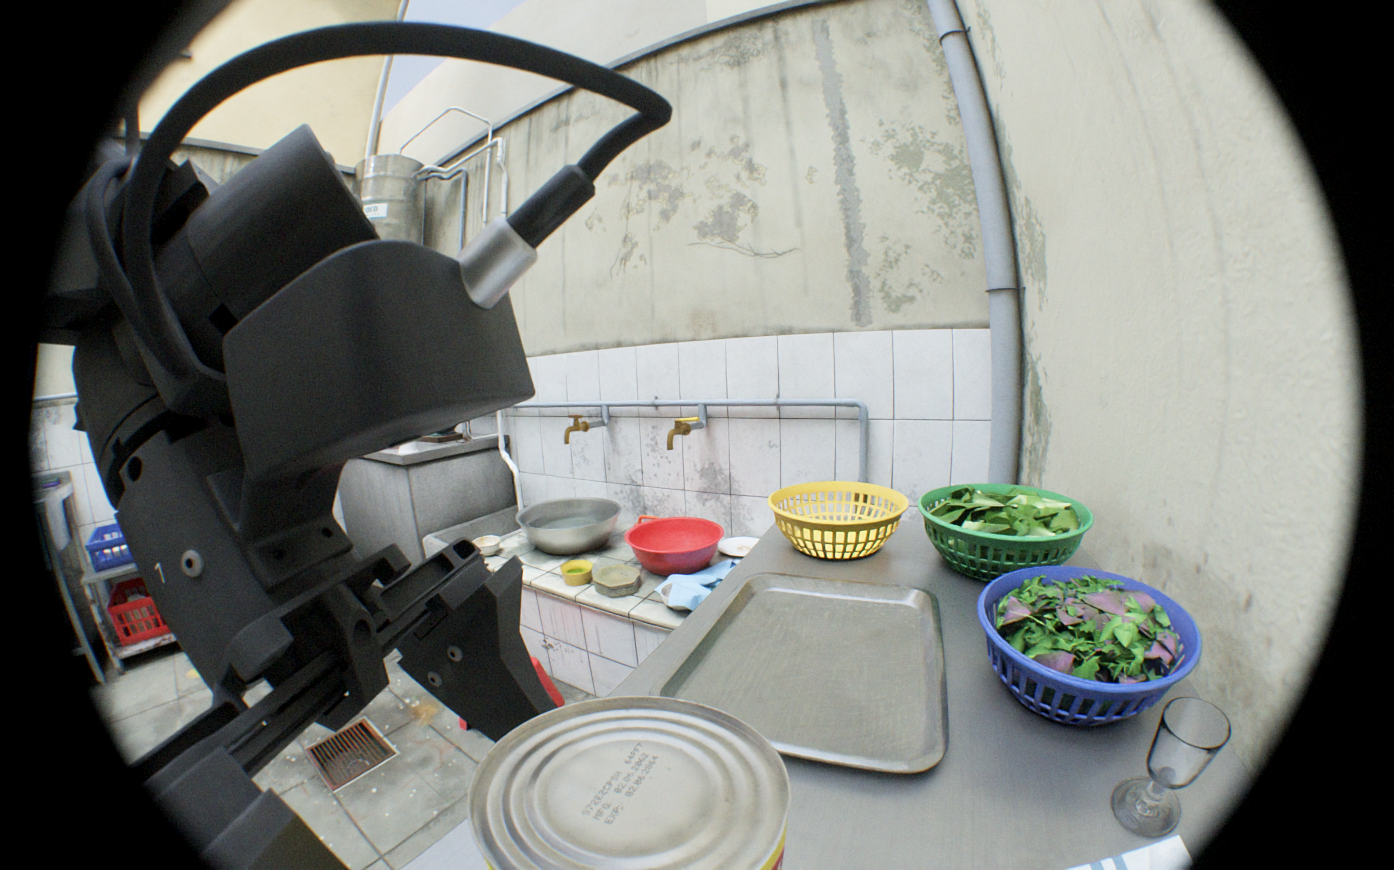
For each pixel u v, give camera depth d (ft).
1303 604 0.370
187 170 0.177
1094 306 1.847
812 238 4.608
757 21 4.399
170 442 0.181
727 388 5.305
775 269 4.851
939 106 3.695
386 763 2.763
